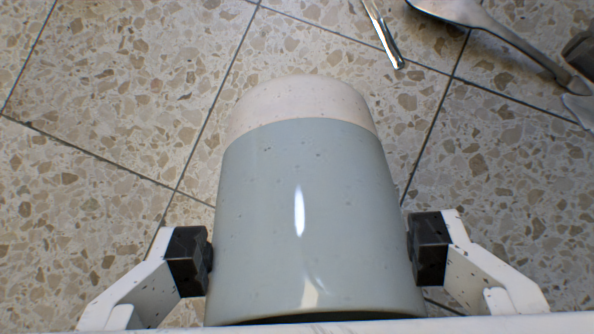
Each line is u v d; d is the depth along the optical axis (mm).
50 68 363
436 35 341
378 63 342
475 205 323
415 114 335
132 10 363
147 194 343
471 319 95
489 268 115
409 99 337
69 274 340
